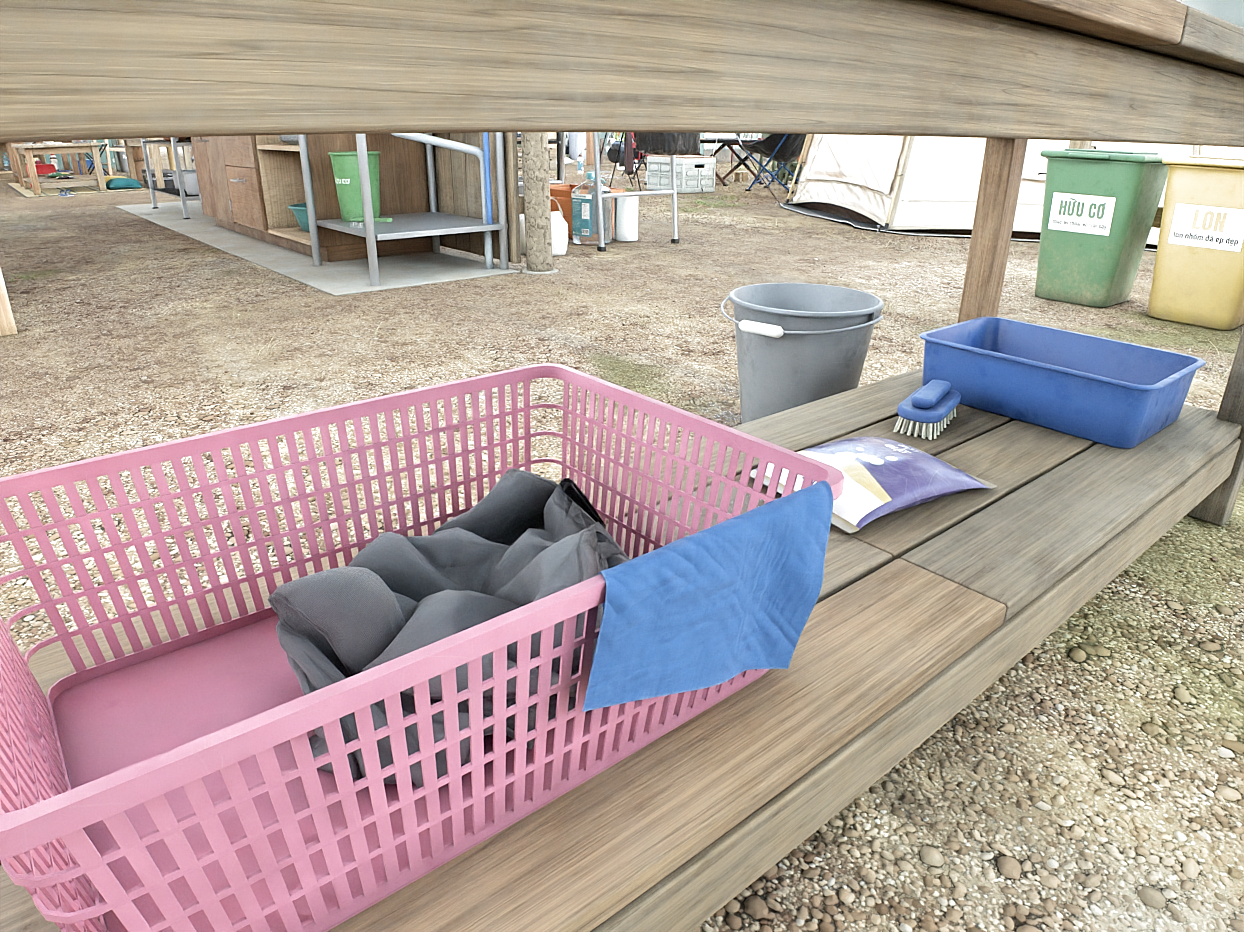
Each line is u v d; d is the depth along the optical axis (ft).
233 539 3.805
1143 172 8.387
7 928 1.339
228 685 1.958
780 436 3.609
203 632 2.121
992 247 4.586
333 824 1.570
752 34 1.009
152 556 3.643
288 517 2.221
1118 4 1.434
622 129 0.931
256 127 0.682
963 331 4.388
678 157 23.194
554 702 1.900
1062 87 1.575
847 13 1.109
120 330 7.666
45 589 1.870
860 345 4.638
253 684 1.964
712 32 0.967
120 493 1.941
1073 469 3.290
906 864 2.145
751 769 1.738
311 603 1.805
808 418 3.834
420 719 1.280
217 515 2.098
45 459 4.686
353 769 1.635
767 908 2.022
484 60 0.794
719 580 1.592
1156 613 3.275
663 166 23.829
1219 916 1.970
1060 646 3.066
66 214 18.200
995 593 2.403
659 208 19.075
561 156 15.041
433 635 1.796
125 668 2.008
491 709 1.733
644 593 1.465
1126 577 3.545
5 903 1.384
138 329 7.701
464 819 1.589
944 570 2.528
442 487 2.512
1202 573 3.576
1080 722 2.665
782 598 1.771
